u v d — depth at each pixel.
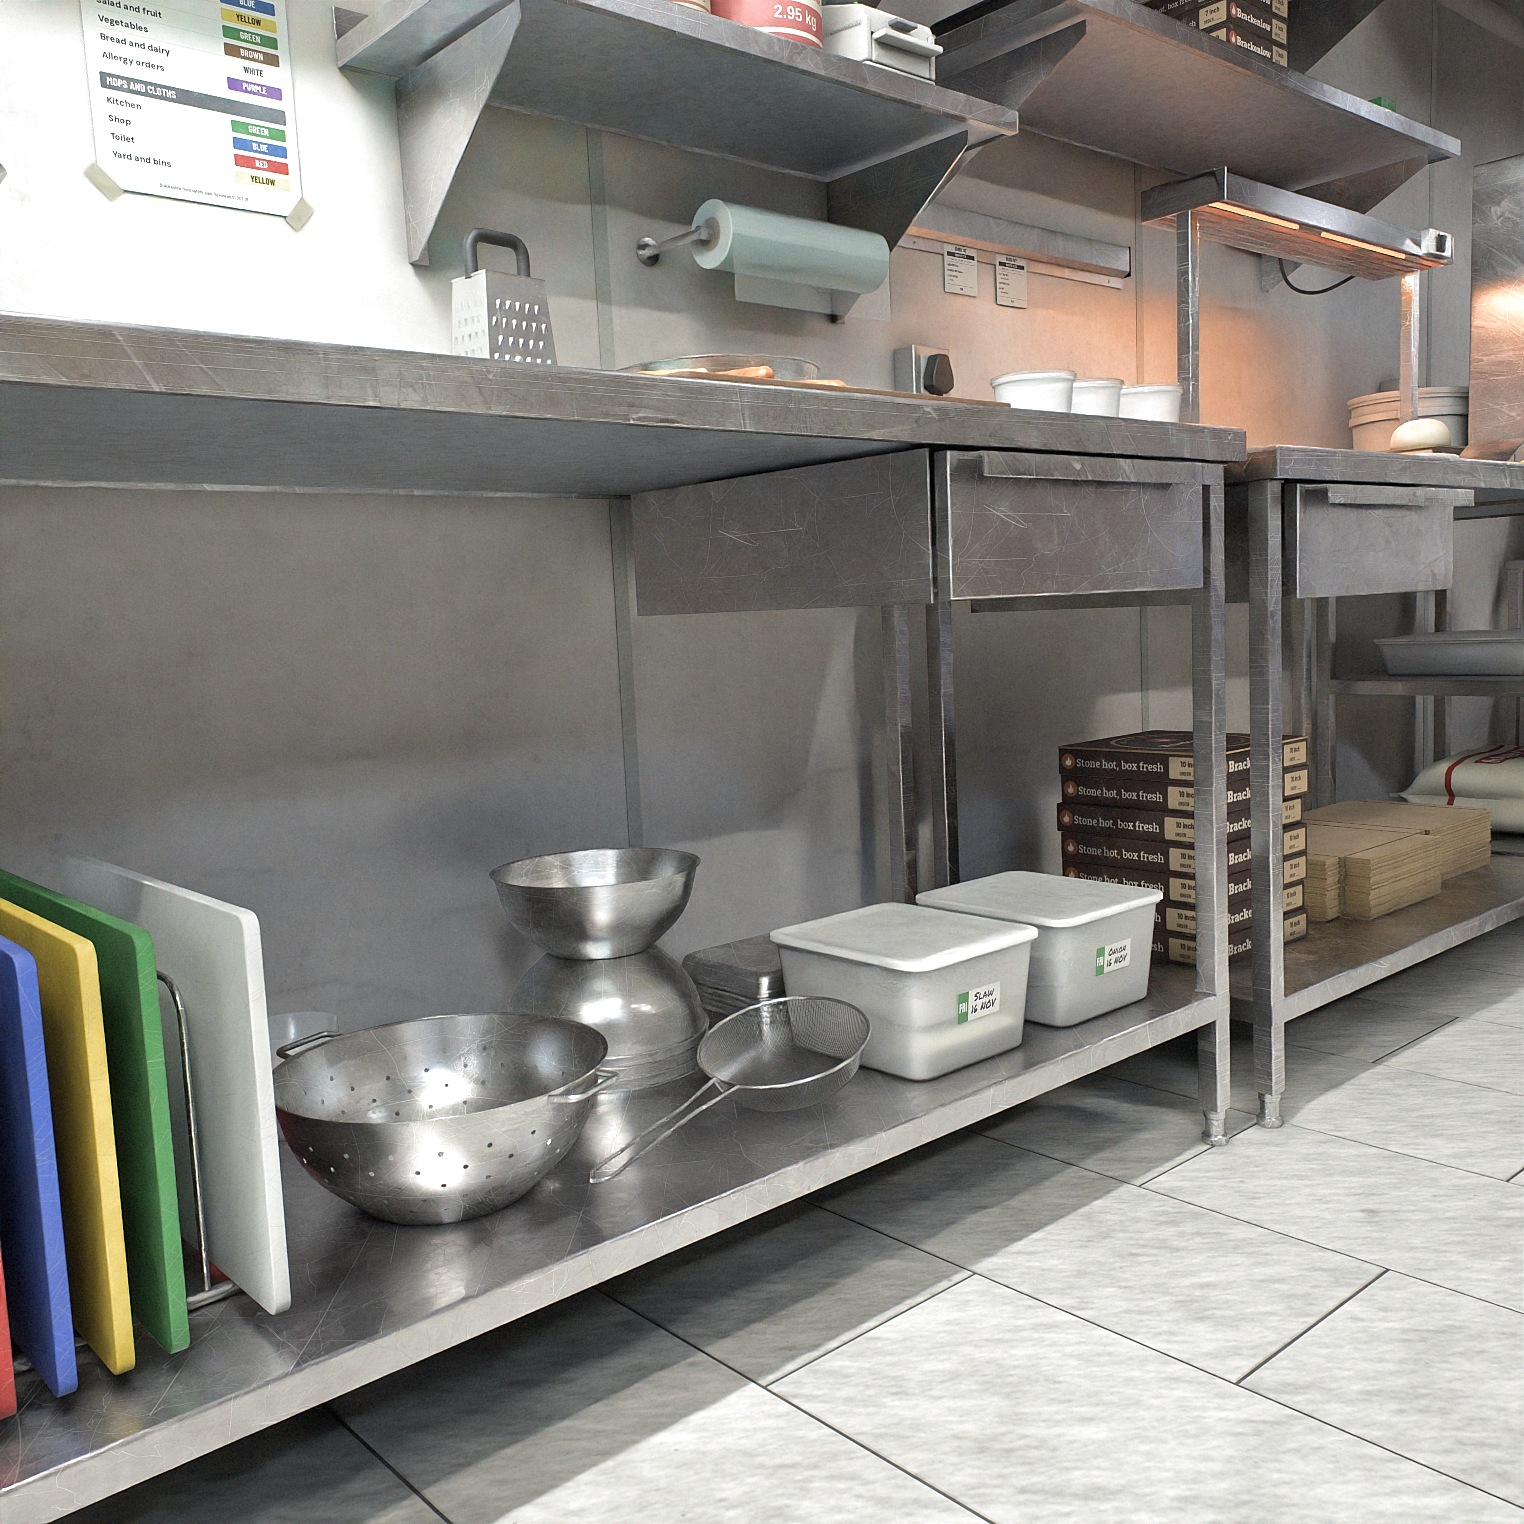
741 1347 1.355
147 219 1.446
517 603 1.757
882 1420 1.224
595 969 1.535
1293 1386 1.250
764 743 2.045
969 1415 1.226
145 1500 1.166
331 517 1.591
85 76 1.402
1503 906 2.296
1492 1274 1.435
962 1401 1.248
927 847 2.295
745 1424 1.228
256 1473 1.194
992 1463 1.158
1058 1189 1.678
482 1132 1.130
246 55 1.502
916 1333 1.365
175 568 1.481
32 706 1.397
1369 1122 1.845
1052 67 1.972
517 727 1.767
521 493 1.717
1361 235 2.406
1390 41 3.187
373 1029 1.367
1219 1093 1.774
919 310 2.215
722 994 1.768
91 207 1.411
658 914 1.524
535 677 1.780
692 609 1.674
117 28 1.417
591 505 1.823
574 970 1.538
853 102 1.761
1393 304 3.271
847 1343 1.356
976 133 1.901
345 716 1.614
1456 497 1.997
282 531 1.554
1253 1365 1.285
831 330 2.091
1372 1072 2.030
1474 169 2.745
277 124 1.527
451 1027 1.395
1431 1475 1.121
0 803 1.383
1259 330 2.890
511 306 1.529
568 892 1.479
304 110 1.548
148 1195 0.979
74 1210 0.991
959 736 2.334
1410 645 2.985
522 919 1.520
